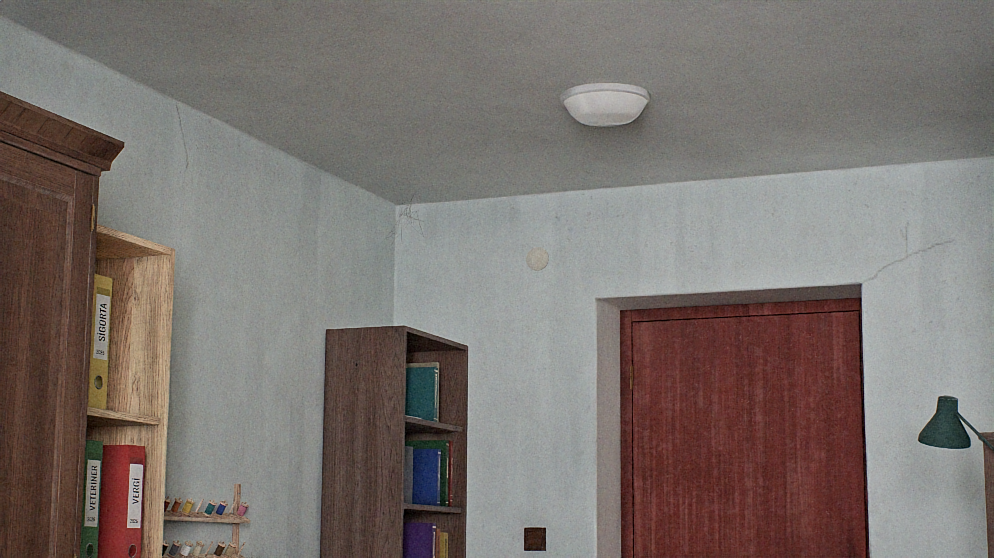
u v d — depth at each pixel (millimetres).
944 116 4801
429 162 5407
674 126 4929
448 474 5704
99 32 4091
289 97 4651
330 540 5325
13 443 3075
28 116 3127
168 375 3994
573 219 5793
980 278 5221
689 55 4236
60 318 3240
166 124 4646
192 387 4700
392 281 6007
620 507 5842
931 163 5339
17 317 3107
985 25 3976
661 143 5131
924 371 5241
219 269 4872
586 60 4287
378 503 5280
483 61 4303
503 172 5542
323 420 5407
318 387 5417
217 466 4802
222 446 4835
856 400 5573
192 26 4035
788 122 4882
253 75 4443
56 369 3218
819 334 5659
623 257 5698
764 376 5709
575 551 5588
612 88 4476
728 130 4972
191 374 4698
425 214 6024
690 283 5589
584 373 5683
